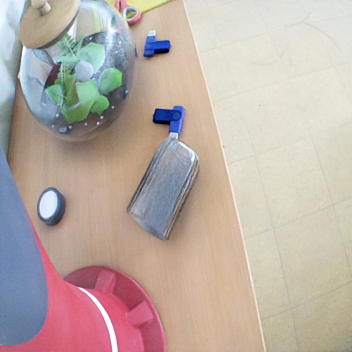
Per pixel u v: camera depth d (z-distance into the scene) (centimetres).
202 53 173.8
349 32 158.2
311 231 126.0
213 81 165.0
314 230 125.8
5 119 58.0
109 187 48.2
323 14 167.0
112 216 46.3
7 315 13.4
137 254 43.3
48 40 35.2
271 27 170.7
